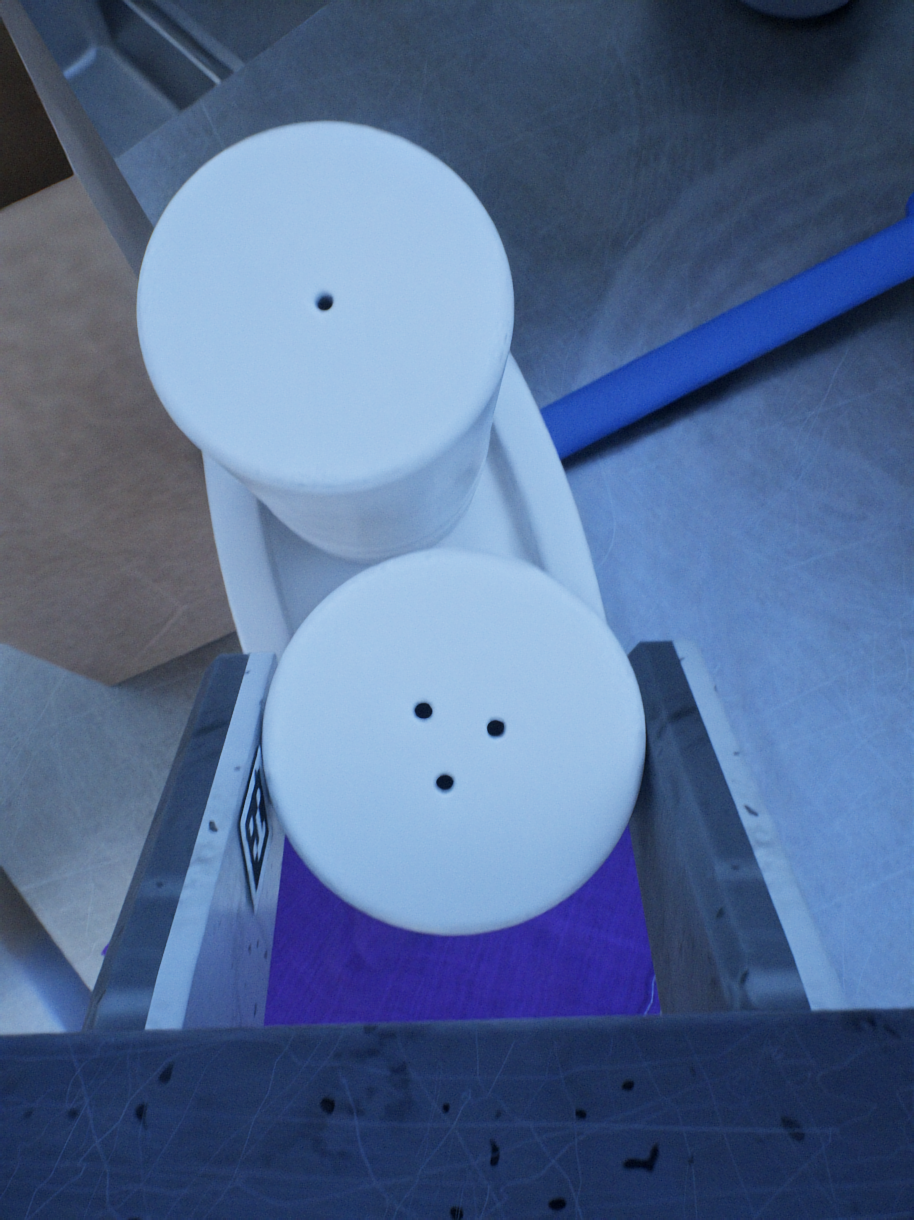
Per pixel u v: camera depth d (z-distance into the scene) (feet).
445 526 0.611
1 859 1.320
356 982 1.230
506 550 0.686
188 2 2.873
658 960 0.364
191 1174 0.197
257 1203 0.193
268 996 1.268
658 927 0.362
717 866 0.303
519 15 1.569
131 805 1.330
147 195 1.521
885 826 1.297
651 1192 0.192
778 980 0.268
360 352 0.372
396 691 0.367
